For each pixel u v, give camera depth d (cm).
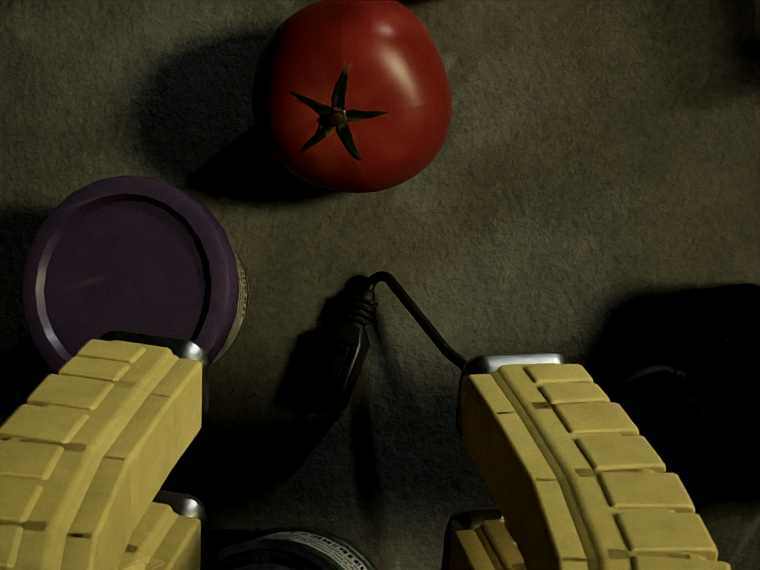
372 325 46.4
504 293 45.6
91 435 19.5
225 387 47.3
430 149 42.9
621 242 44.9
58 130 49.3
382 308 46.4
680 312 44.4
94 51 49.2
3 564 16.1
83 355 22.1
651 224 44.8
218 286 42.1
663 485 19.0
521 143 45.8
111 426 19.9
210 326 42.1
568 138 45.5
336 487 46.3
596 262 45.0
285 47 42.0
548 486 19.2
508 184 45.8
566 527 18.1
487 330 45.6
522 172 45.7
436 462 45.6
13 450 18.8
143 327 42.8
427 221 46.3
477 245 45.9
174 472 47.4
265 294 47.2
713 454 39.8
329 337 45.4
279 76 42.0
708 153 44.5
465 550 23.1
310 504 46.4
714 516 43.7
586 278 45.1
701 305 44.2
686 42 44.9
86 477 18.5
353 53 41.1
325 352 45.3
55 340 43.3
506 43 46.1
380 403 46.2
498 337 45.5
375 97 41.5
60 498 17.8
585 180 45.3
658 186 44.8
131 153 48.6
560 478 19.4
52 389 20.7
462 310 45.8
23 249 49.2
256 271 47.4
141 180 42.9
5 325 49.1
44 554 16.5
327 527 46.2
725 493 43.6
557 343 45.1
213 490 47.1
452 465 45.5
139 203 43.1
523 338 45.3
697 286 44.3
